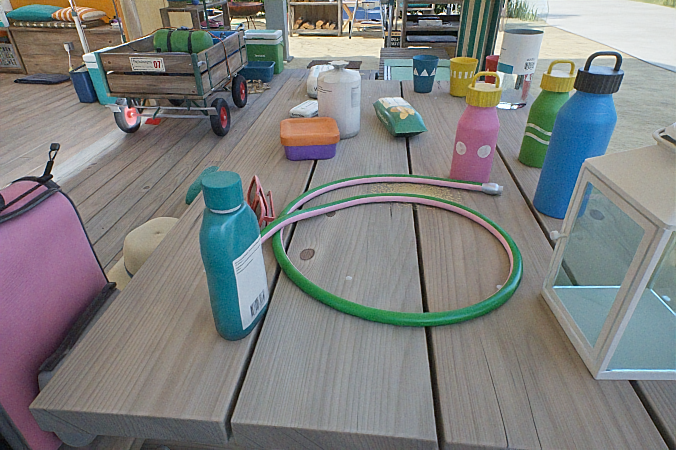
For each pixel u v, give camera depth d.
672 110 3.433
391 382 0.401
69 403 0.387
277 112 1.094
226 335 0.437
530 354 0.429
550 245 0.604
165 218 1.025
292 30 6.670
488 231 0.617
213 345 0.441
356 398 0.387
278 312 0.480
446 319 0.454
